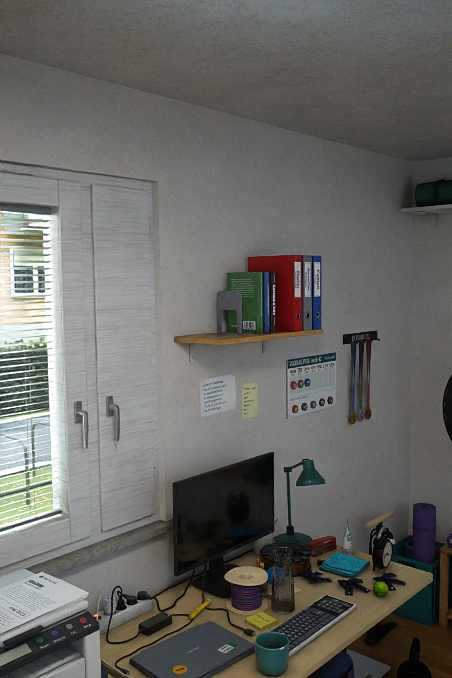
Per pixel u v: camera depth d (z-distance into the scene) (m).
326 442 3.292
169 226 2.448
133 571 2.401
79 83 2.131
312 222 3.113
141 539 2.368
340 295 3.321
